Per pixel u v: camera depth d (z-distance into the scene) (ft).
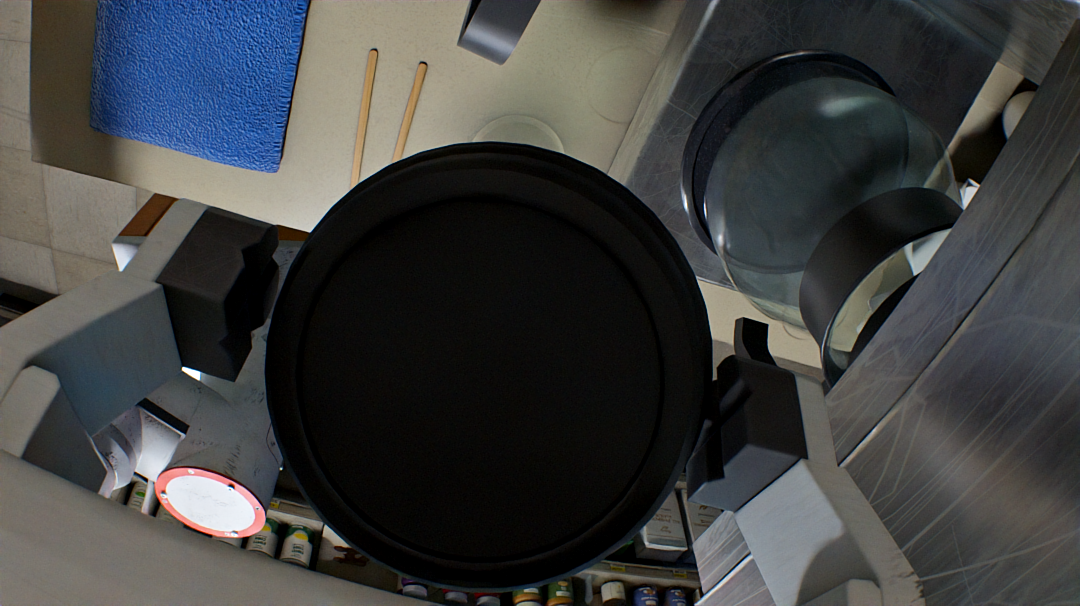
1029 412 0.374
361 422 0.271
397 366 0.270
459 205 0.267
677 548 5.772
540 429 0.267
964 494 0.413
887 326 0.562
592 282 0.265
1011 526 0.360
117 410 0.246
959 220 0.495
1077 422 0.330
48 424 0.180
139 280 0.227
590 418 0.266
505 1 0.815
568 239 0.265
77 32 1.268
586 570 5.279
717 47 1.189
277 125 1.421
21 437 0.168
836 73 1.196
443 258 0.268
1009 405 0.394
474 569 0.262
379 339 0.270
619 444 0.265
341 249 0.263
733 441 0.268
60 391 0.185
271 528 4.760
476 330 0.268
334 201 1.604
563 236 0.265
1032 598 0.321
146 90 1.335
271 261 0.294
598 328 0.265
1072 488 0.320
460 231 0.267
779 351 1.963
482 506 0.268
